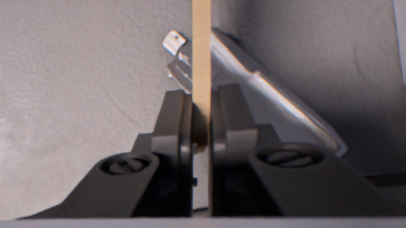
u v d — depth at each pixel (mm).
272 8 193
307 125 183
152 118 206
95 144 213
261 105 190
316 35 189
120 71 210
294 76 191
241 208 59
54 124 218
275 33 193
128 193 52
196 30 81
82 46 214
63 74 216
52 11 218
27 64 221
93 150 213
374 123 184
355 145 185
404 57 180
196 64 83
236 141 60
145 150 80
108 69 211
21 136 222
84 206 51
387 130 183
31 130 220
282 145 58
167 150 64
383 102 183
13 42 223
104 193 53
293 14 191
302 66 190
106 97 211
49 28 218
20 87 222
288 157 55
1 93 224
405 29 180
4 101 224
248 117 64
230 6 197
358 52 185
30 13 220
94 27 213
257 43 195
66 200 53
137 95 208
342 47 187
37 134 220
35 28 220
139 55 207
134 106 208
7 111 224
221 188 67
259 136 76
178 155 64
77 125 215
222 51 191
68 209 51
